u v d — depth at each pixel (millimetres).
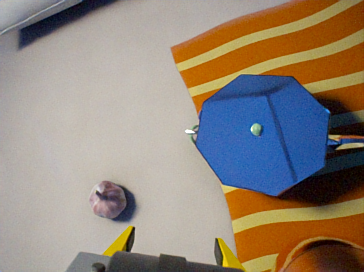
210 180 420
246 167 344
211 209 410
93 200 442
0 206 567
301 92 340
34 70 621
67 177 520
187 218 420
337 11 405
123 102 511
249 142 350
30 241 518
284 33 427
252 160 343
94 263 138
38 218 524
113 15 569
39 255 504
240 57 445
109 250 194
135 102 501
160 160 458
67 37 605
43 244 506
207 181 422
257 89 361
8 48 673
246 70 436
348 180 353
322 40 404
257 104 357
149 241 434
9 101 629
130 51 531
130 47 533
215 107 377
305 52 409
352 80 377
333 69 389
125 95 513
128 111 502
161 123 472
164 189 444
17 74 639
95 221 477
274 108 348
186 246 411
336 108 377
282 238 365
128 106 505
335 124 373
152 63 506
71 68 579
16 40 669
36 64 623
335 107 378
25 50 648
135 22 543
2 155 598
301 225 361
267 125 346
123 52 537
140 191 459
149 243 433
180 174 440
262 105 354
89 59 566
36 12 567
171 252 418
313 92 392
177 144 453
